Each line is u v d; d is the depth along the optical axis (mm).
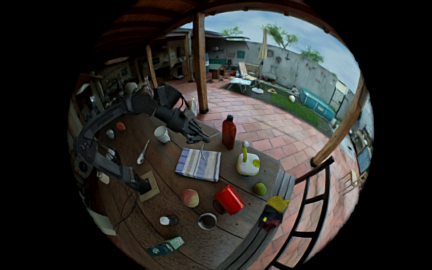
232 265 198
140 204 297
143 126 719
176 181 433
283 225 643
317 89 2802
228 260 246
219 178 458
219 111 2212
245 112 2205
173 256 128
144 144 583
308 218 569
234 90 3072
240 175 467
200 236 246
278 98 2789
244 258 248
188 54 2893
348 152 1101
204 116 2083
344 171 789
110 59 1348
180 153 553
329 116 2179
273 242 492
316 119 2142
